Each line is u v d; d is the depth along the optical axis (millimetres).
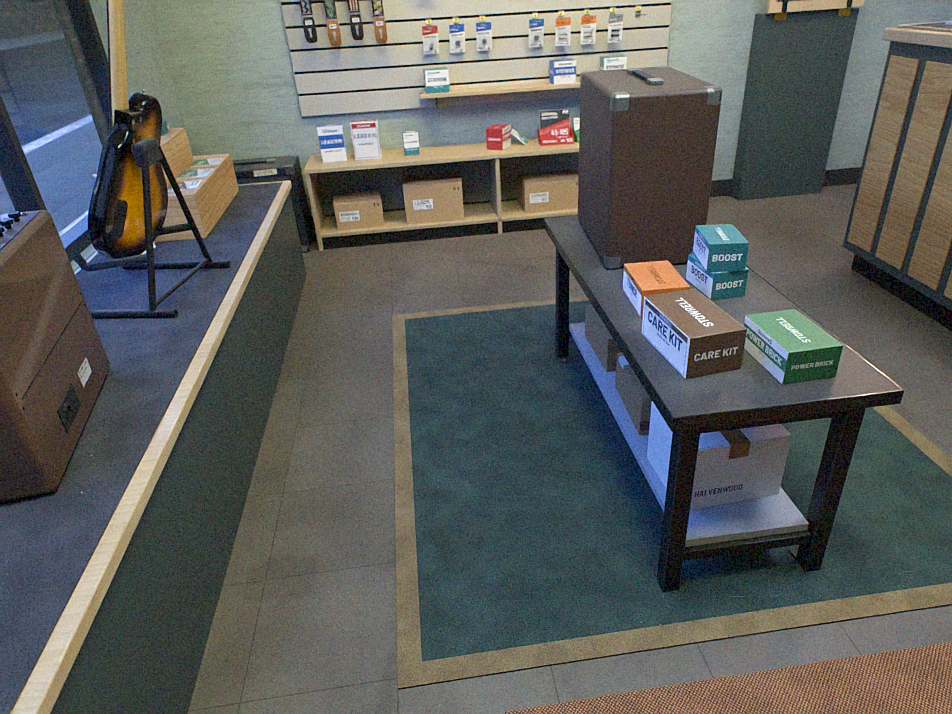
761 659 1322
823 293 2725
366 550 1622
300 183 3389
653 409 1575
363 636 1411
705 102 1570
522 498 1748
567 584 1498
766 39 3400
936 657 1306
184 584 1331
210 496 1532
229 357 1794
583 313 2665
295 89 3317
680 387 1266
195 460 1463
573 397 2148
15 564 1025
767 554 1546
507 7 3243
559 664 1332
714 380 1282
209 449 1560
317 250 3449
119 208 1706
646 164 1633
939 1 3532
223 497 1621
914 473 1761
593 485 1779
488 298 2841
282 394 2257
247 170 3192
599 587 1487
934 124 2309
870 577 1477
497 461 1885
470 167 3624
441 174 3537
